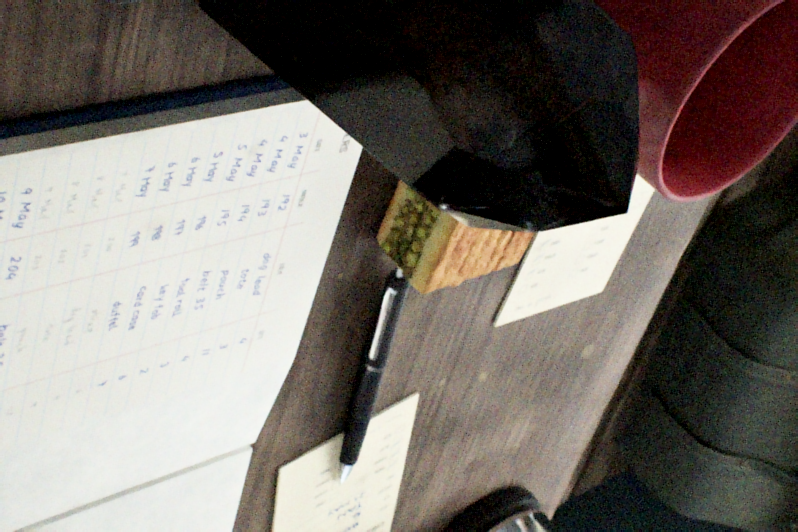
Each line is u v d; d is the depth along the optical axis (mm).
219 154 460
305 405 618
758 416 2070
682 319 2094
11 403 469
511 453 792
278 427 616
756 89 507
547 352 739
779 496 2183
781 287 1932
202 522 600
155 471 558
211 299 503
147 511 571
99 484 538
